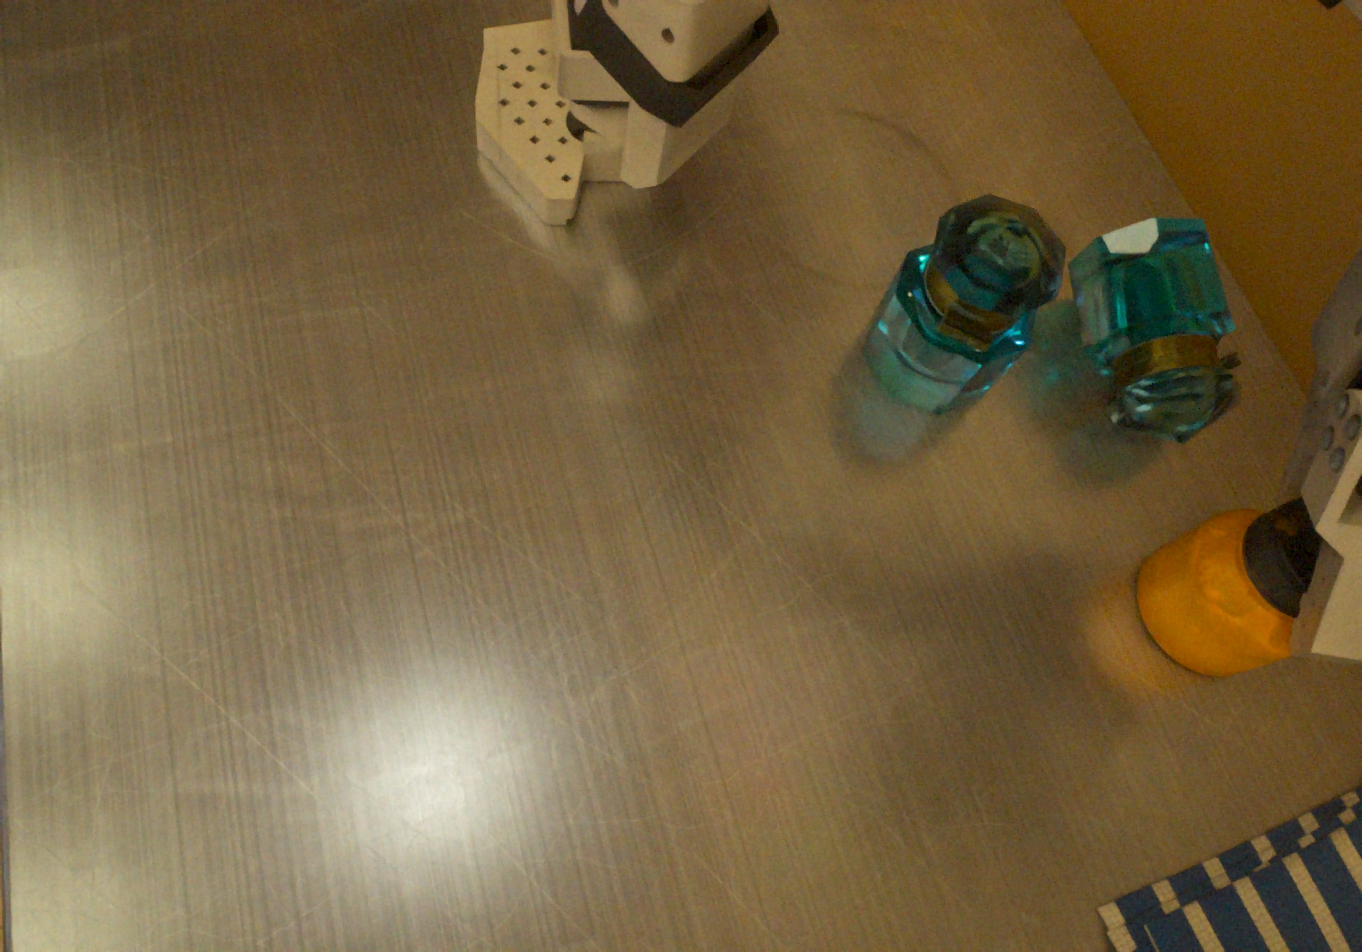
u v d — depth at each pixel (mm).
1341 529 240
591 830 274
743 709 296
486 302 343
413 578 297
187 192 343
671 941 265
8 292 316
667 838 277
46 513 288
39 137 343
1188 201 439
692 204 377
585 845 272
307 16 387
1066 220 405
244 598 286
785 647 306
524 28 382
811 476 334
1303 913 288
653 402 336
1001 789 298
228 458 304
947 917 279
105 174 341
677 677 297
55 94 352
